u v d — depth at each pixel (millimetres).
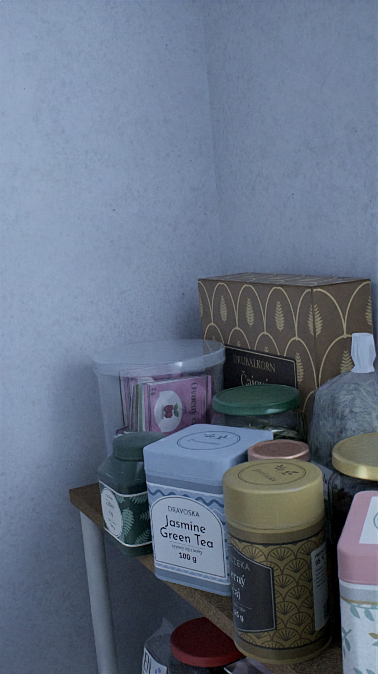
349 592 432
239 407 714
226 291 871
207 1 968
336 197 806
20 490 935
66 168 921
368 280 762
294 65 834
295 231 878
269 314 801
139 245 975
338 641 561
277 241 912
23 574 948
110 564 1002
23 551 945
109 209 952
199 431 708
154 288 991
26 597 953
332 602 618
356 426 652
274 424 823
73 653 990
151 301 991
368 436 589
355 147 769
